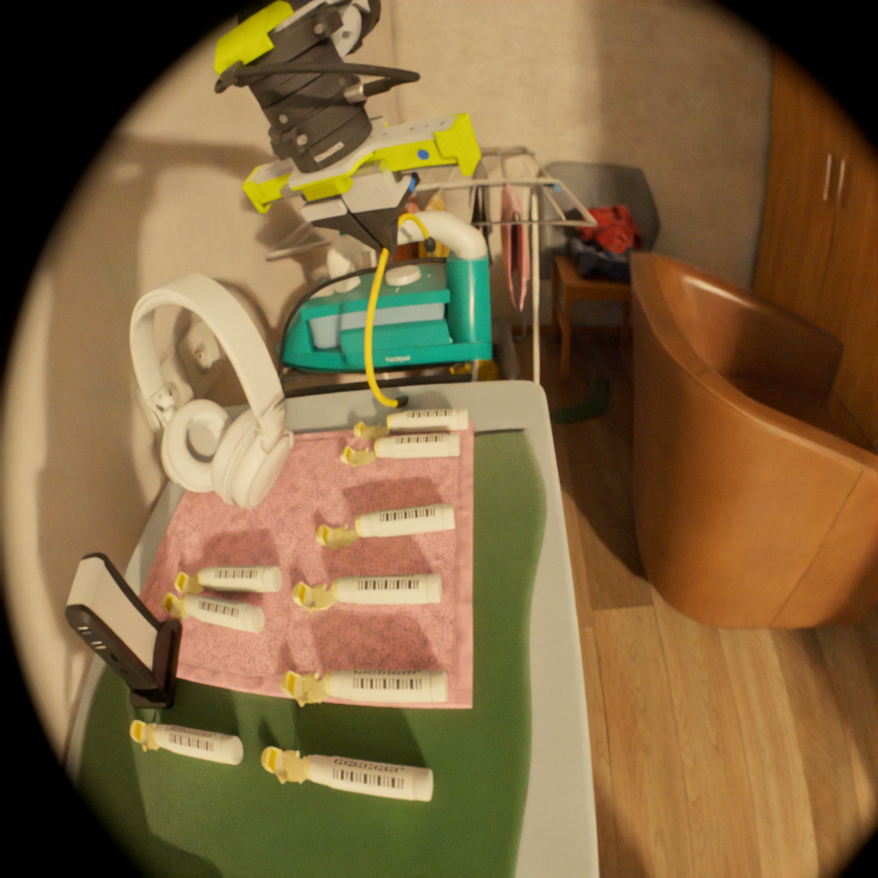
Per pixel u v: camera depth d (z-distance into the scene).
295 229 0.768
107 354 0.319
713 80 1.341
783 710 0.959
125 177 0.282
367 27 0.190
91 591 0.167
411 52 1.359
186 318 0.461
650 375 0.868
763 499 0.758
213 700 0.223
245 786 0.189
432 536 0.301
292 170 0.241
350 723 0.220
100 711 0.201
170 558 0.292
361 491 0.332
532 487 0.333
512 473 0.343
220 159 0.463
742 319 1.175
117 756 0.183
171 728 0.192
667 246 1.978
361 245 0.421
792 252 1.572
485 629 0.258
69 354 0.261
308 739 0.212
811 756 0.845
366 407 0.413
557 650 0.248
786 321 1.137
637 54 1.324
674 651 1.139
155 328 0.399
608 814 0.864
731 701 1.012
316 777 0.187
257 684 0.229
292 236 0.704
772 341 1.188
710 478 0.788
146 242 0.352
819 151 1.131
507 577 0.282
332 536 0.303
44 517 0.236
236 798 0.183
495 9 1.219
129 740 0.193
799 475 0.703
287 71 0.132
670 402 0.791
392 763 0.206
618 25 1.231
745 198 1.737
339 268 0.435
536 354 1.272
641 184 1.674
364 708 0.227
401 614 0.262
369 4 0.172
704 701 1.027
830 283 1.340
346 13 0.162
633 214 1.775
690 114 1.493
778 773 0.842
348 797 0.192
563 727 0.217
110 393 0.331
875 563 0.804
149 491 0.405
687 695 1.046
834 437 0.677
